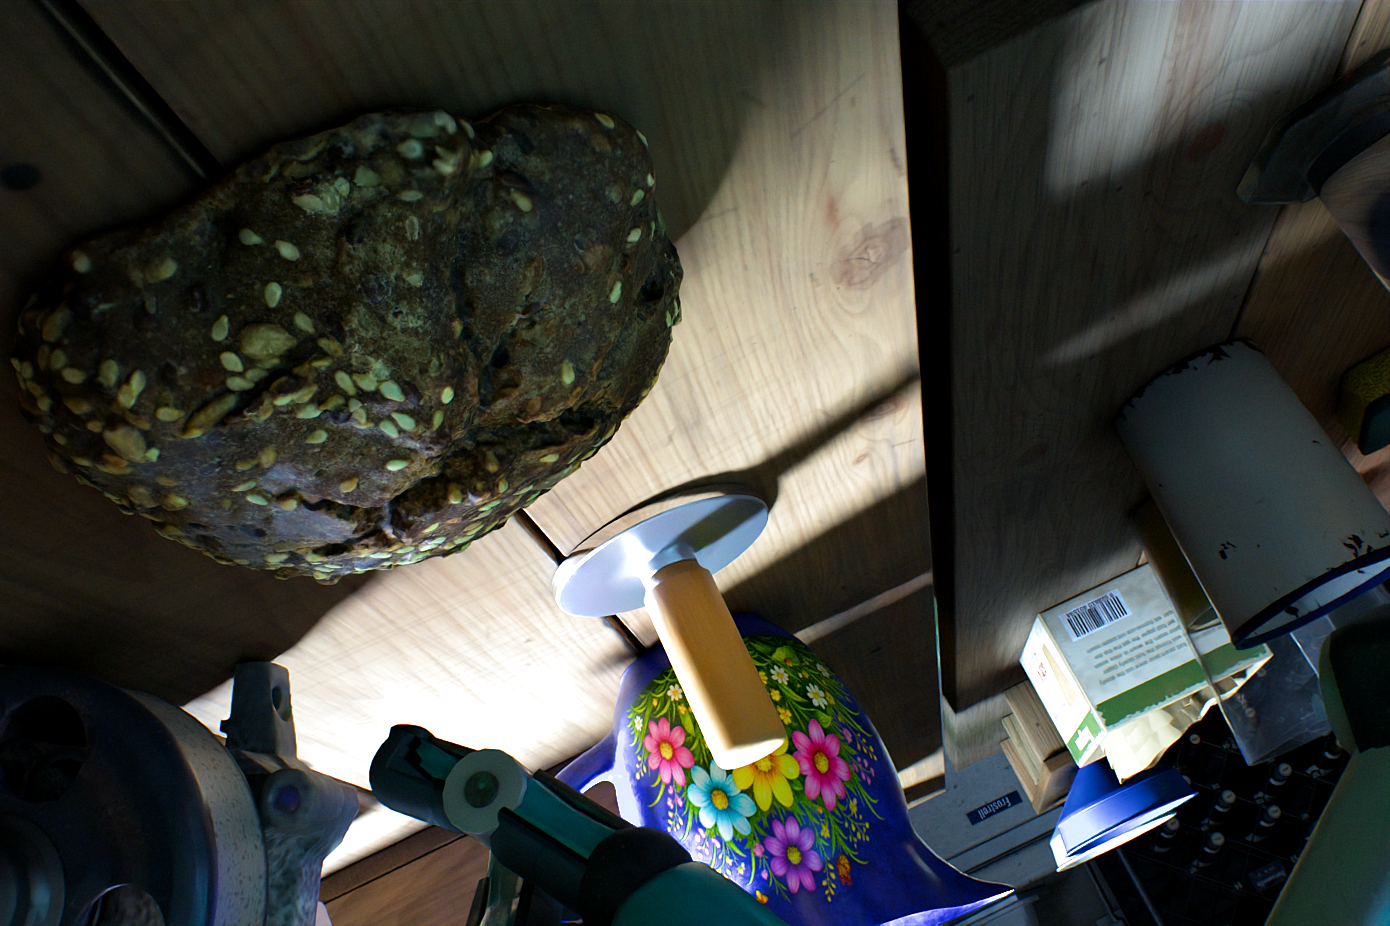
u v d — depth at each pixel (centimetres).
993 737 148.0
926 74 41.6
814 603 55.9
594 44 23.2
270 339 22.4
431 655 43.6
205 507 24.5
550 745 57.8
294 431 23.4
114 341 21.9
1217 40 44.0
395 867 60.5
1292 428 66.7
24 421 25.5
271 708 37.4
